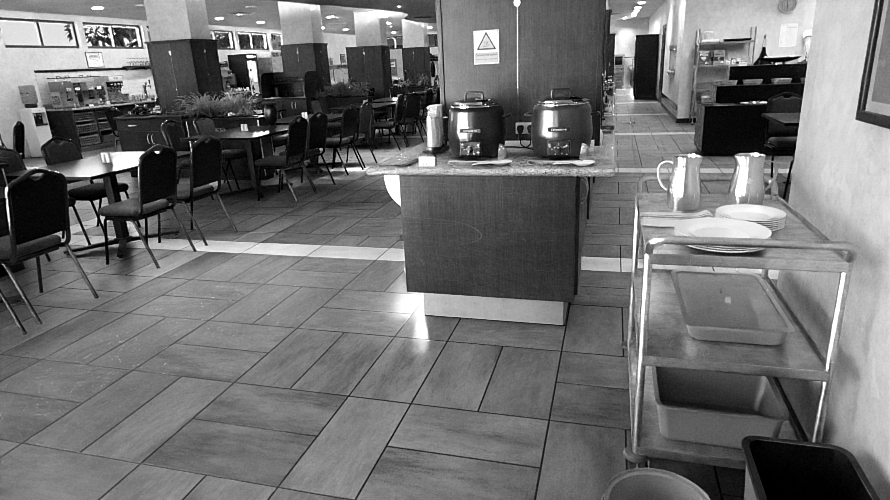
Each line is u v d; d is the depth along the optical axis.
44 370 3.032
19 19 11.403
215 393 2.734
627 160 8.123
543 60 3.539
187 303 3.825
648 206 2.273
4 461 2.318
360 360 2.973
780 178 6.565
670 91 13.653
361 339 3.201
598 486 2.026
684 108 11.934
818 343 2.021
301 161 6.849
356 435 2.371
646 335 1.781
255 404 2.627
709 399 2.129
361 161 8.554
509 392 2.623
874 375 1.597
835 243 1.508
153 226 5.827
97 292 4.102
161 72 8.533
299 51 11.752
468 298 3.347
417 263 3.322
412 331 3.266
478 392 2.635
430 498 2.009
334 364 2.946
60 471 2.242
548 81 3.569
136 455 2.314
